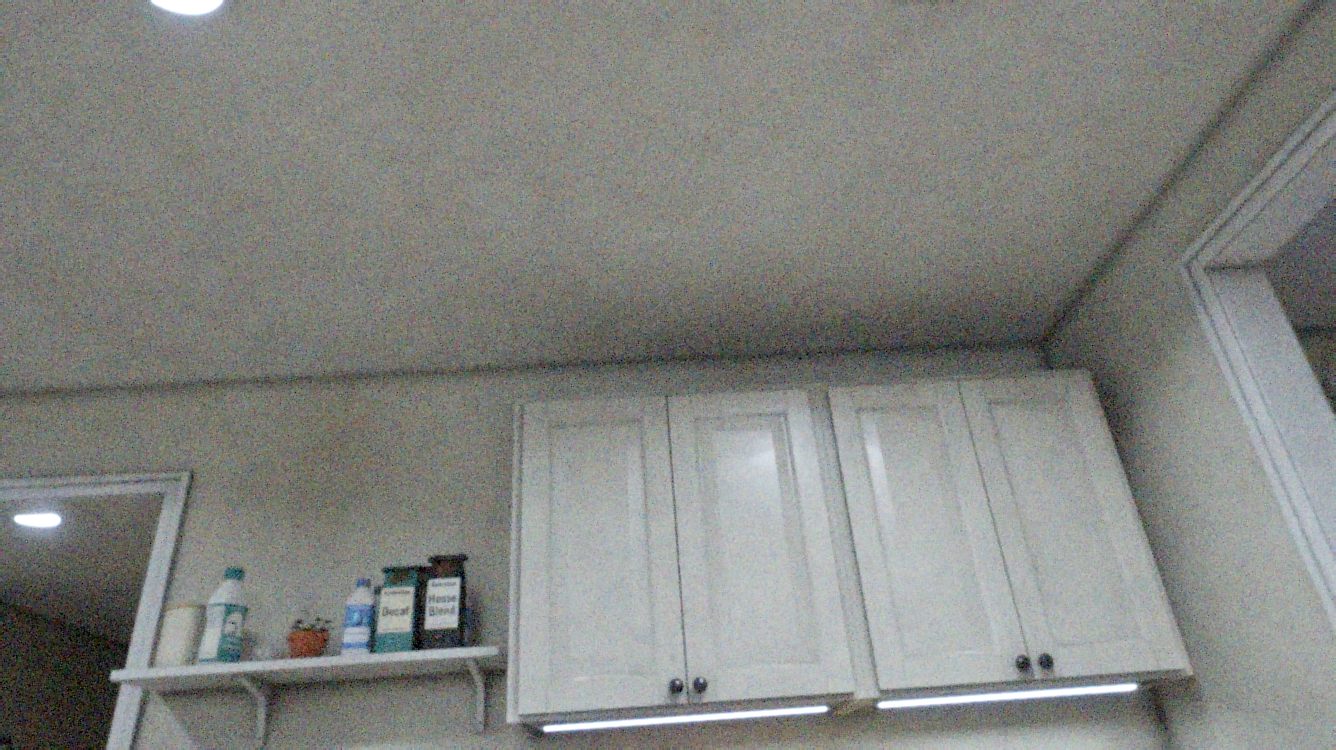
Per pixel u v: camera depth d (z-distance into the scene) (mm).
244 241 1894
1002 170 1857
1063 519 1954
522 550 1890
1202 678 1907
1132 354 2111
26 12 1356
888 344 2514
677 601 1844
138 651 2078
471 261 2016
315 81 1516
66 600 4279
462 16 1417
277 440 2364
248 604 2036
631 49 1501
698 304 2250
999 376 2154
